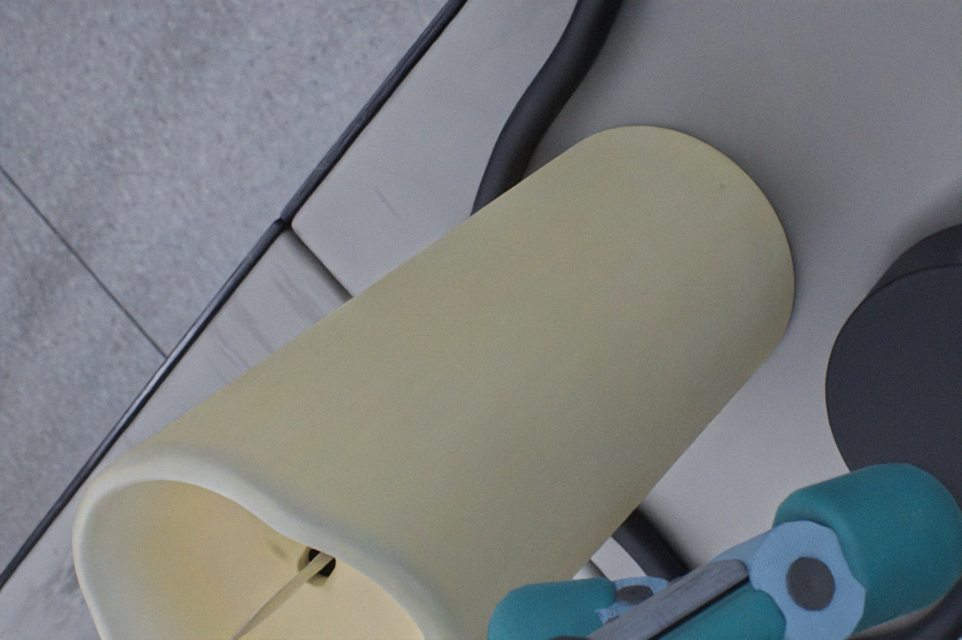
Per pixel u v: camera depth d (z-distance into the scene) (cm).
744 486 45.3
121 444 60.0
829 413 39.0
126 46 178.4
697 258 37.6
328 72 164.5
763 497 45.1
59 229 198.1
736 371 39.0
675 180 39.2
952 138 37.6
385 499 28.1
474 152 45.4
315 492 27.5
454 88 44.8
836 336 41.6
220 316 54.1
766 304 39.9
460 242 35.9
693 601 19.1
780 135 40.0
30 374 214.2
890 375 37.7
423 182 46.8
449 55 44.4
